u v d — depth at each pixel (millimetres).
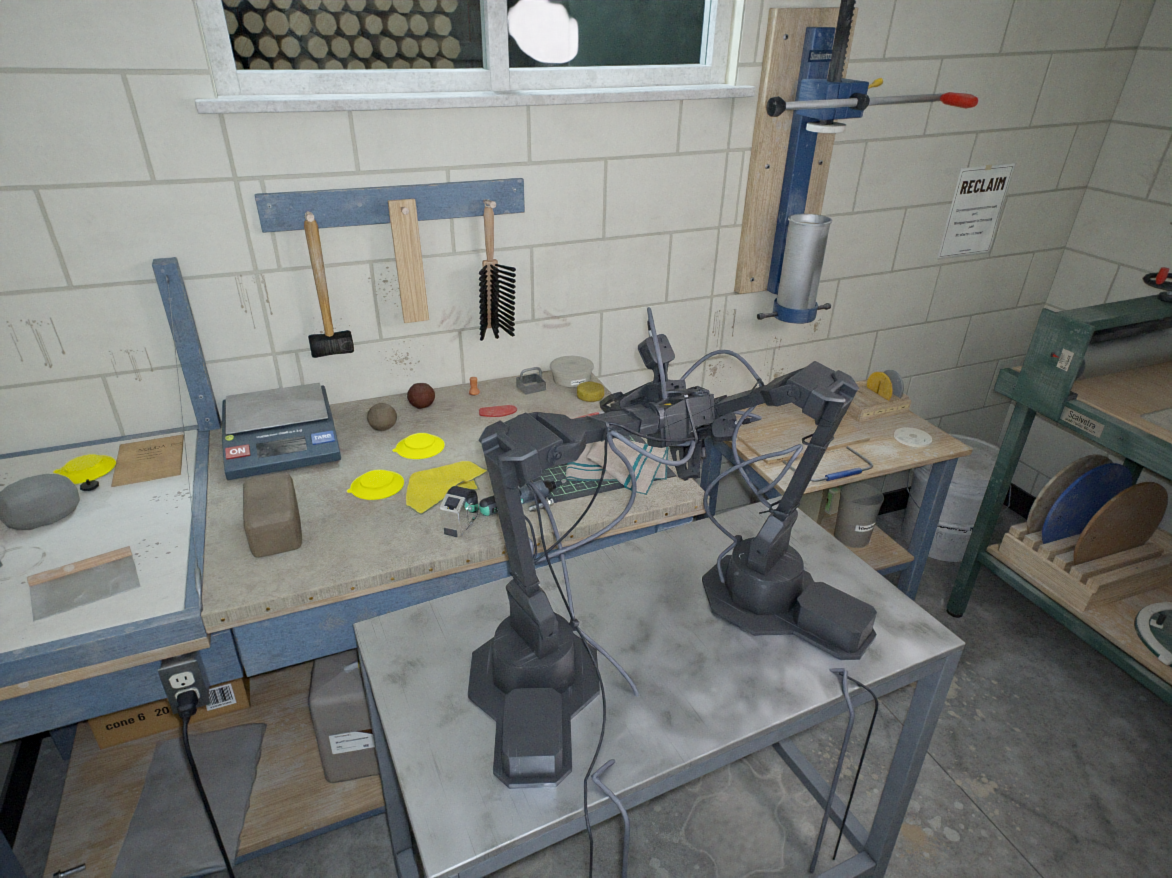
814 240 2013
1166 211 2352
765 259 2173
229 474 1591
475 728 1124
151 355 1717
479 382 2039
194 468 1658
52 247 1554
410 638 1277
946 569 2708
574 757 1084
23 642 1219
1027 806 1932
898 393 2392
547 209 1896
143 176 1553
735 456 1297
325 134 1636
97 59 1443
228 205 1632
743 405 1226
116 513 1512
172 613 1276
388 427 1794
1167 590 2207
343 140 1654
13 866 1476
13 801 1853
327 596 1347
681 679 1209
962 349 2719
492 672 1204
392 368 1943
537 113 1778
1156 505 2159
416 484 1591
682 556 1472
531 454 943
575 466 1655
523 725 1065
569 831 1031
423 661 1234
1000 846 1842
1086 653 2380
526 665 1122
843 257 2320
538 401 1948
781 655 1256
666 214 2026
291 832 1653
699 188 2027
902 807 1500
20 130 1451
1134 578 2133
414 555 1409
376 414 1773
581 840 1828
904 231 2361
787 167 2042
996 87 2233
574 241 1967
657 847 1816
